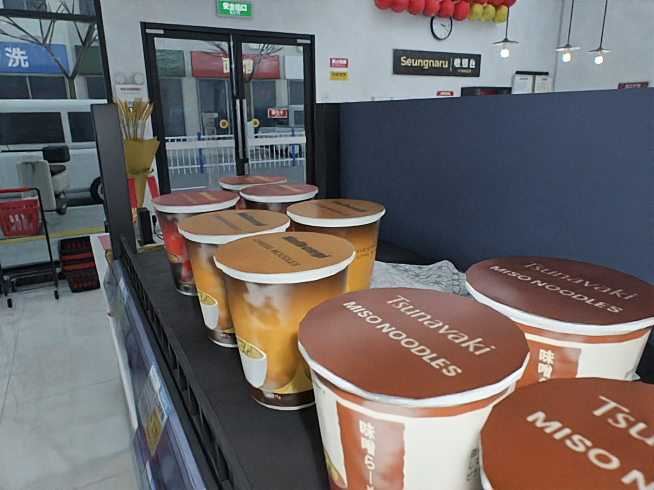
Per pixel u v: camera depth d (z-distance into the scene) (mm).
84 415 2330
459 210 564
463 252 569
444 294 228
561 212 445
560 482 113
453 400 149
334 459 187
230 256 293
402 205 661
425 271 560
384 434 162
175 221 470
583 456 121
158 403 331
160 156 4481
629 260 396
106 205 627
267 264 277
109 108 601
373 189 720
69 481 1910
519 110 470
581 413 138
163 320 365
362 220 399
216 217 405
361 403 162
